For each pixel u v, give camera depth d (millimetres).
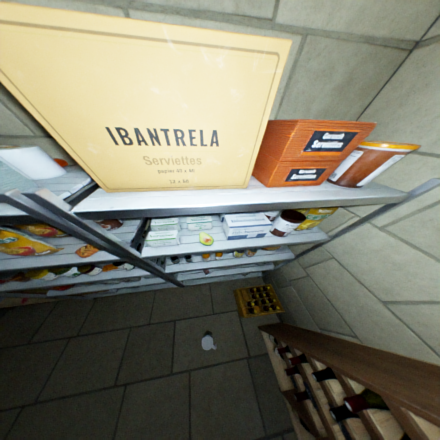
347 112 485
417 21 330
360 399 376
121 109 195
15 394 883
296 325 1046
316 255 774
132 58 158
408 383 338
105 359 1025
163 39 150
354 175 358
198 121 220
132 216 294
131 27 141
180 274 1115
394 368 400
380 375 380
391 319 483
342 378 436
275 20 304
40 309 1277
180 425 811
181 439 776
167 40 150
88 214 271
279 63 177
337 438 507
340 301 666
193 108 205
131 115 202
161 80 176
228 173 319
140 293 1422
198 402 879
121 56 156
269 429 809
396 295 462
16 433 775
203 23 294
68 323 1197
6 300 1212
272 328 1068
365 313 563
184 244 571
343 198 344
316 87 413
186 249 549
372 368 414
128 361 1019
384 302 500
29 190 213
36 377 943
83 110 191
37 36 138
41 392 894
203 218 620
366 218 486
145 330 1173
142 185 317
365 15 312
